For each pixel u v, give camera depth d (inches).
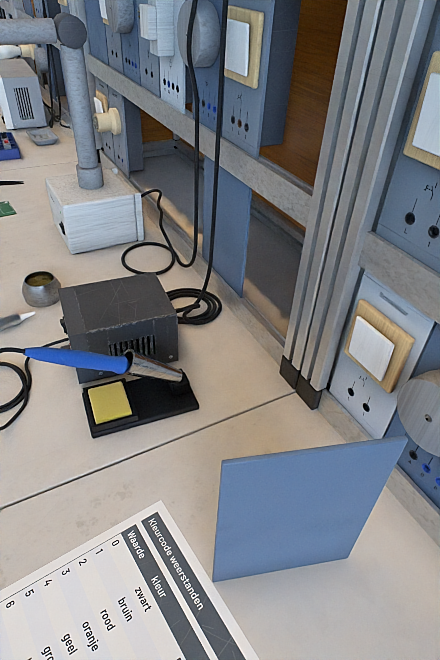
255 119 23.65
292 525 16.24
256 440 23.72
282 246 39.65
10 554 18.76
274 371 27.71
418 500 20.16
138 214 37.38
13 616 17.03
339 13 29.05
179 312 29.89
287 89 23.26
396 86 14.94
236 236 28.99
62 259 36.38
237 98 24.58
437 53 13.85
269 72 22.26
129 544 19.28
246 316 30.22
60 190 36.14
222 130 26.91
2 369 26.79
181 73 29.52
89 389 24.71
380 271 18.38
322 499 15.39
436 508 19.50
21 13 69.93
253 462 13.13
